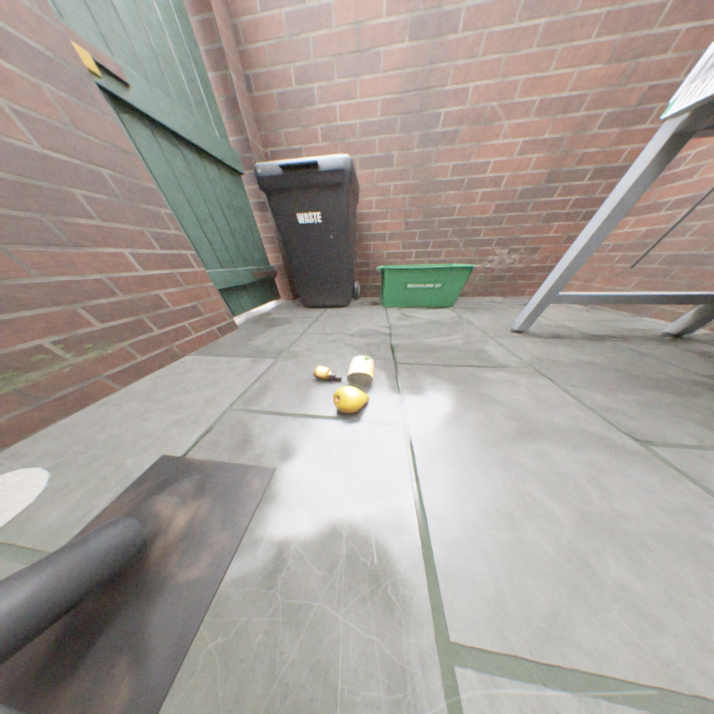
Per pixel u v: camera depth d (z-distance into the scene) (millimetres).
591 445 346
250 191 1139
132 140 603
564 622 182
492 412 425
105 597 202
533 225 1205
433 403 456
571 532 240
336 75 888
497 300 1440
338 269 1135
